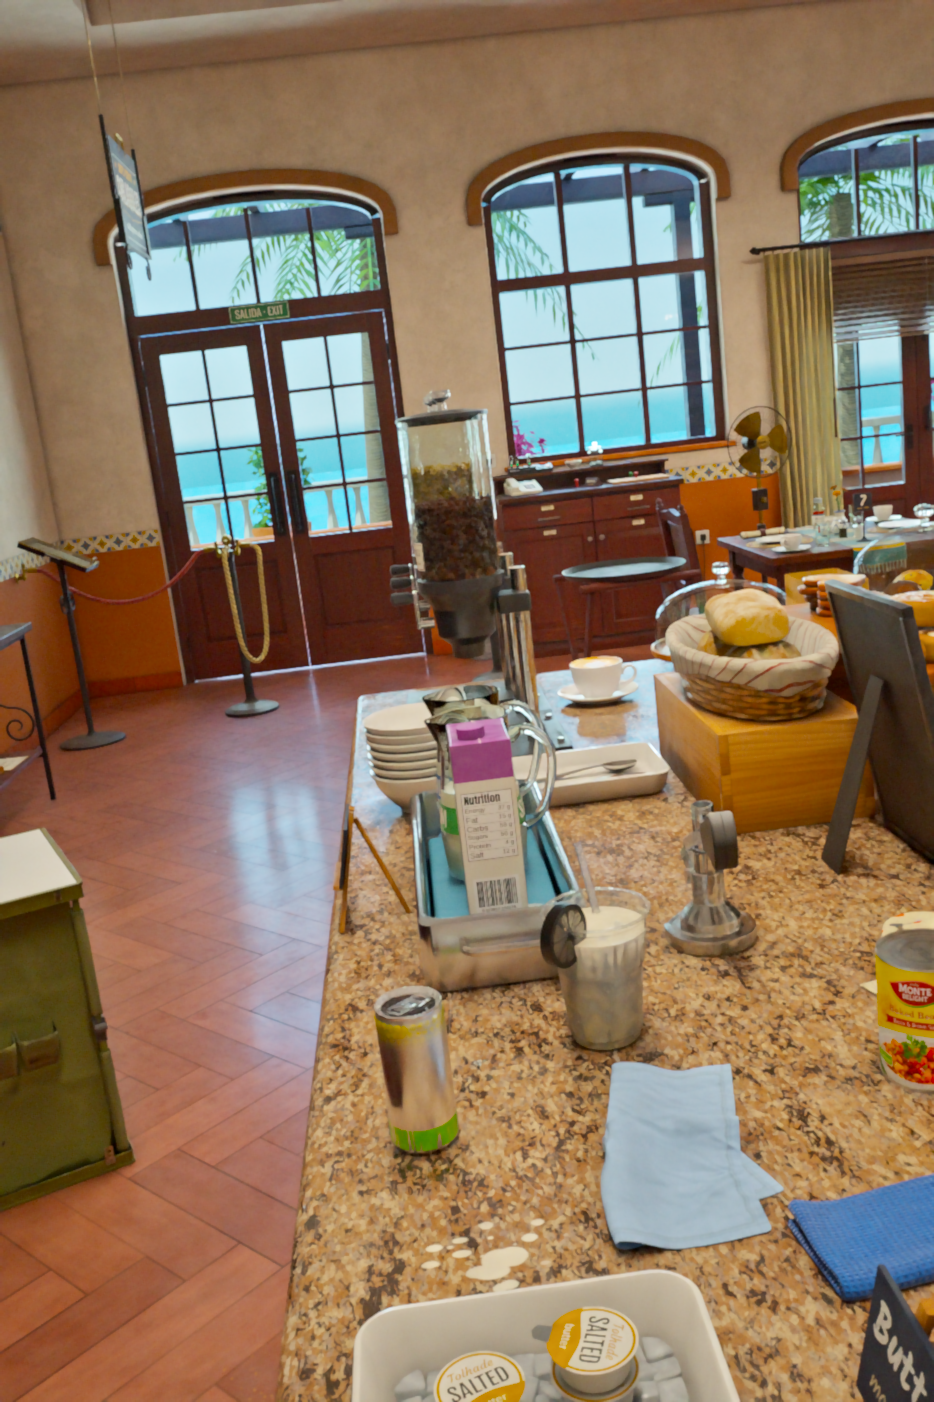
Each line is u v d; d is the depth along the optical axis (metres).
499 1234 0.839
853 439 8.048
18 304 7.314
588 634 4.724
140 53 6.769
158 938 3.836
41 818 5.288
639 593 7.417
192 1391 1.978
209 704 7.225
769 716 1.534
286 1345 0.767
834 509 7.769
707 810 1.212
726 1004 1.115
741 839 1.516
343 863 1.343
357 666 7.863
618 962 1.029
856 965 1.160
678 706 1.718
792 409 7.623
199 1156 2.631
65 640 7.468
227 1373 2.008
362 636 7.960
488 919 1.184
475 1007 1.164
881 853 1.422
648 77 7.274
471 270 7.439
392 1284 0.802
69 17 6.096
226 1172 2.562
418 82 7.198
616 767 1.805
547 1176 0.896
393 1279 0.806
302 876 4.231
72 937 2.549
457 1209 0.870
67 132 7.133
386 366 7.613
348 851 1.369
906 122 7.562
